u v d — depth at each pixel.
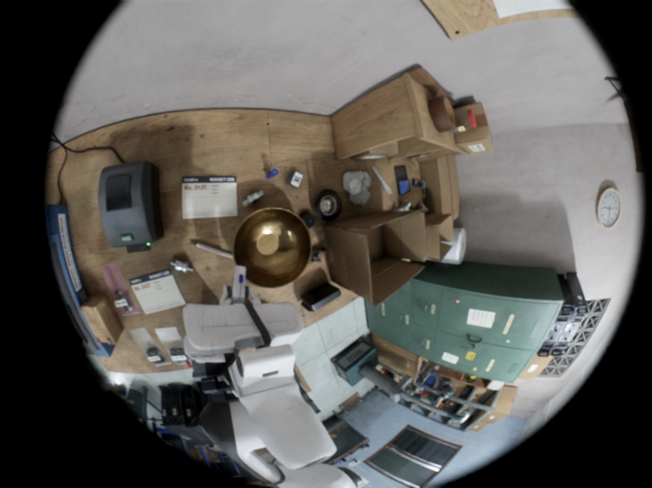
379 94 0.449
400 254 0.730
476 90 0.437
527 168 0.864
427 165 1.069
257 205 0.464
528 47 0.145
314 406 0.853
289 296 0.508
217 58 0.210
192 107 0.329
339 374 1.550
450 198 1.167
